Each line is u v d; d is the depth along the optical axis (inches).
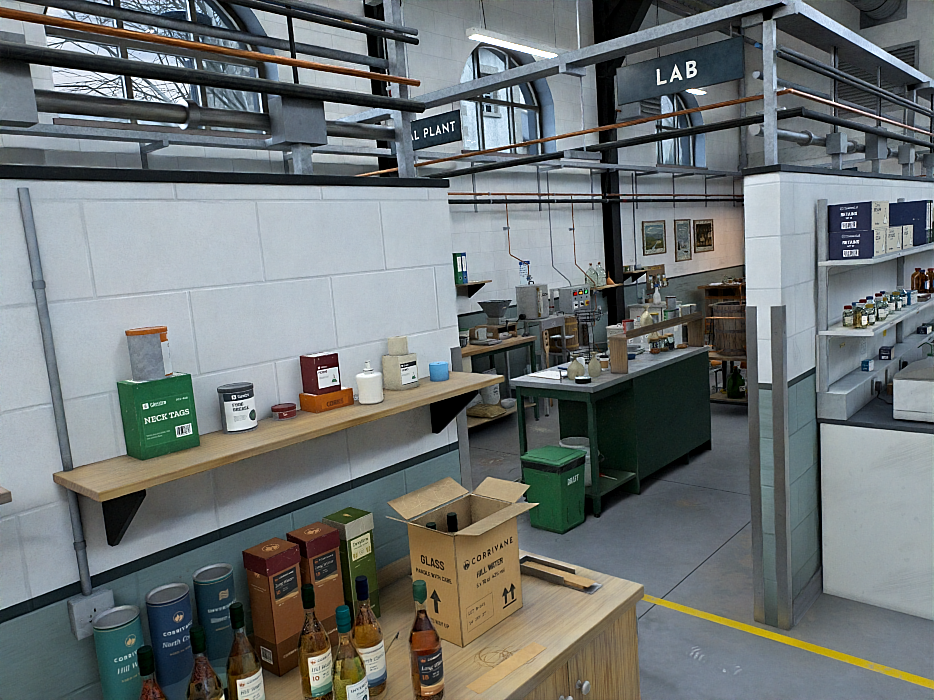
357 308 88.63
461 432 103.51
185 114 76.19
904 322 189.18
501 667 72.29
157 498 70.83
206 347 74.06
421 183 95.61
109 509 65.80
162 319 70.56
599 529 180.86
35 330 62.39
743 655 123.42
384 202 91.31
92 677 66.97
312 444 84.31
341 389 82.32
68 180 63.94
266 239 78.84
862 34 461.42
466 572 76.32
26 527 62.44
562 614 81.62
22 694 62.76
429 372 98.39
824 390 136.26
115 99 71.10
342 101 86.16
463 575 75.97
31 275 62.03
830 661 120.10
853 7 462.54
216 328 74.81
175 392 67.40
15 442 61.58
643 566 158.94
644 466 204.79
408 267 94.79
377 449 91.85
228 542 76.70
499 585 80.58
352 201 87.49
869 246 130.05
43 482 63.28
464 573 76.08
